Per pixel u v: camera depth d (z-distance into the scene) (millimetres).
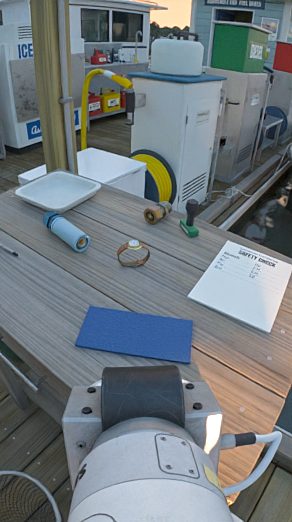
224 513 106
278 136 3661
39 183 760
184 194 2143
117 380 181
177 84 1599
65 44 808
